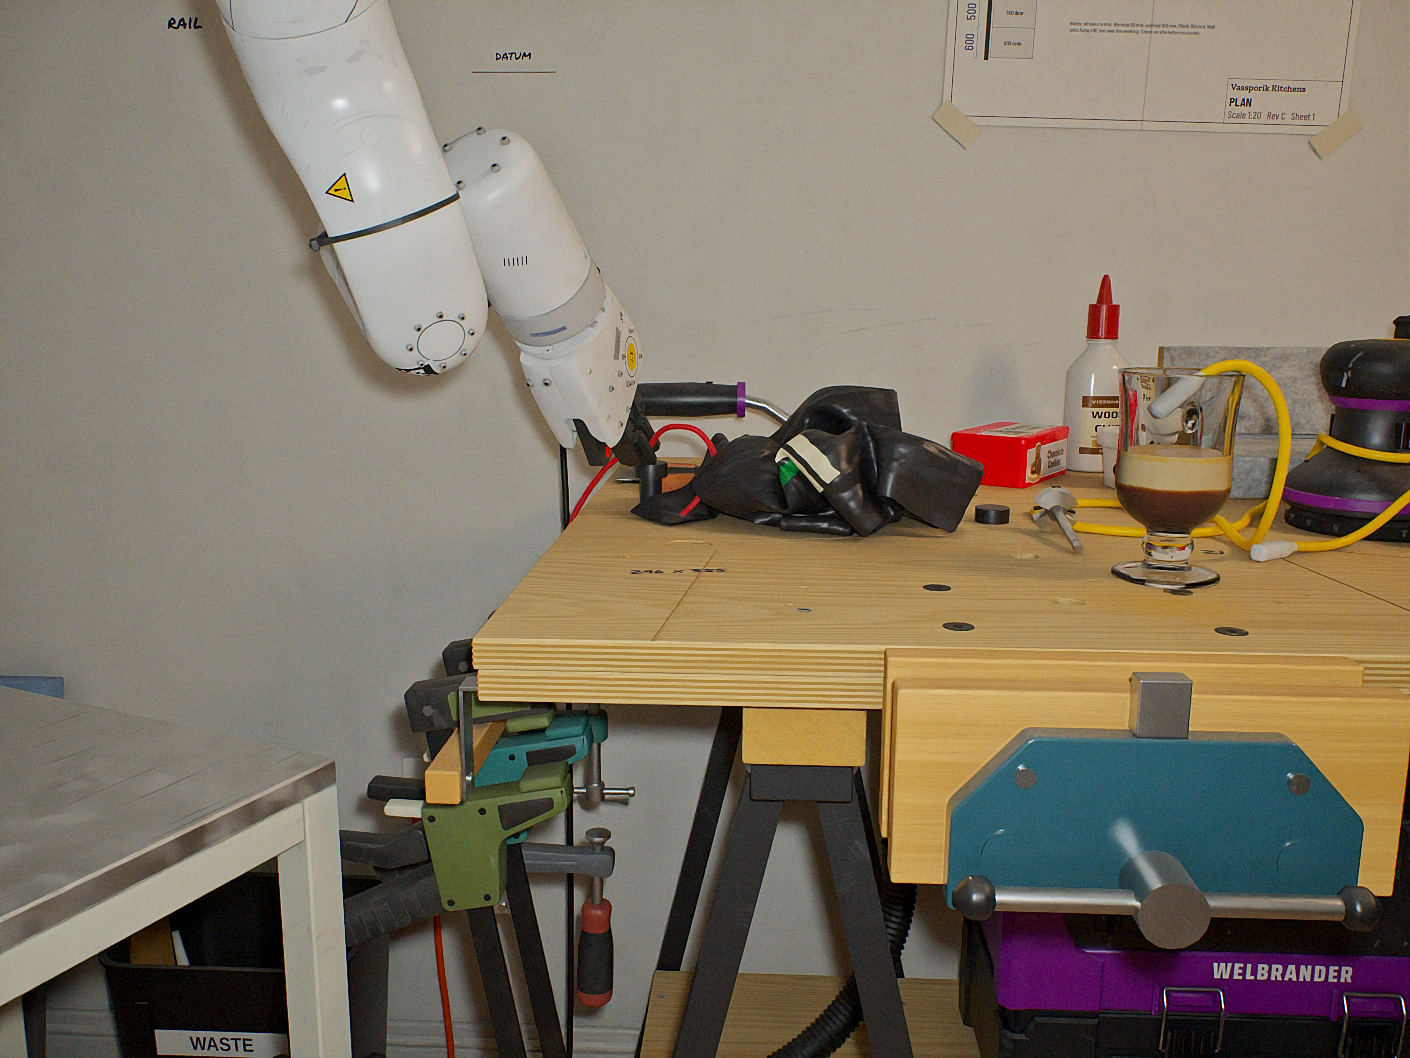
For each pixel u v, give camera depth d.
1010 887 0.555
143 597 1.439
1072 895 0.551
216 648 1.447
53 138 1.342
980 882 0.552
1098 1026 1.056
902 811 0.589
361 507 1.406
